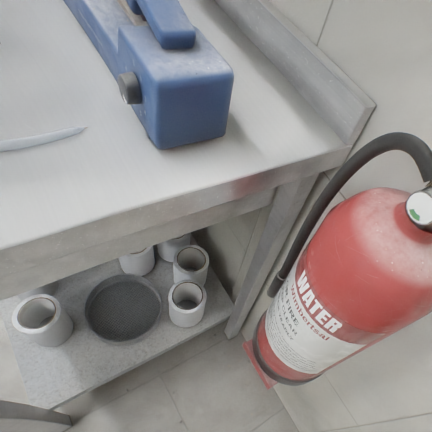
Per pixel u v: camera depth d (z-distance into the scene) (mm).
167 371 1039
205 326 982
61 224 264
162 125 298
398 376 544
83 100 340
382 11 337
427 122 345
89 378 830
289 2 433
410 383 525
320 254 316
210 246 1092
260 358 554
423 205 246
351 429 752
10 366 929
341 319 328
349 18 371
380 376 585
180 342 948
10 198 264
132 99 292
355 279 287
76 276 951
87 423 908
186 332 958
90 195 285
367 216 290
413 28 319
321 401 829
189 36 282
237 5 488
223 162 349
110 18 333
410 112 357
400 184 403
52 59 358
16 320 744
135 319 926
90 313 900
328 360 427
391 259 273
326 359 424
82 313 905
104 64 379
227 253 986
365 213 292
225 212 501
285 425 1053
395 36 336
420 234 274
